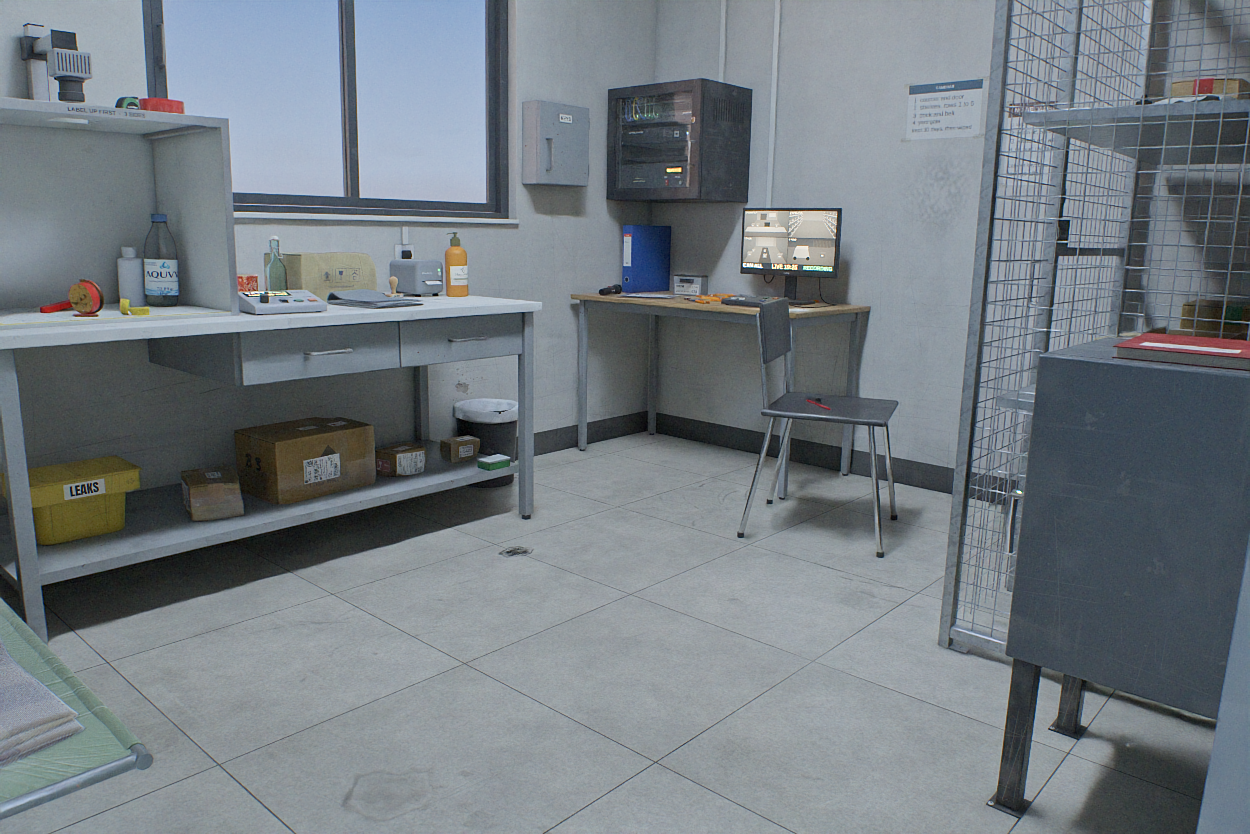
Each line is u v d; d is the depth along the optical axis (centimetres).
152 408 287.8
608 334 443.4
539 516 330.1
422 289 323.3
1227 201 291.3
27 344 198.4
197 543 243.3
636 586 266.5
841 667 218.4
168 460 294.0
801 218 375.6
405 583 264.9
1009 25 201.0
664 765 176.5
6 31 242.9
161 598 249.5
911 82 356.8
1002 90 203.1
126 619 235.5
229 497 259.7
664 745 183.5
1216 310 260.8
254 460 277.9
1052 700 203.6
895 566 286.6
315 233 321.1
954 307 357.7
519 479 324.2
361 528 312.6
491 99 380.1
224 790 164.8
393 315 268.8
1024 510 153.5
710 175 391.6
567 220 411.8
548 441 423.4
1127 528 142.8
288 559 281.7
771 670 216.3
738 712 196.9
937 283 361.1
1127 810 163.6
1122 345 146.1
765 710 197.9
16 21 244.3
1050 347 335.3
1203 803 72.6
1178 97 180.9
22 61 246.9
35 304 251.4
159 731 183.5
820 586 269.1
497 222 379.3
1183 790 169.7
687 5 423.0
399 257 347.5
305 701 197.2
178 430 295.1
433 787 167.7
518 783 169.6
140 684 202.2
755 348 423.7
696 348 446.9
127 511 264.2
